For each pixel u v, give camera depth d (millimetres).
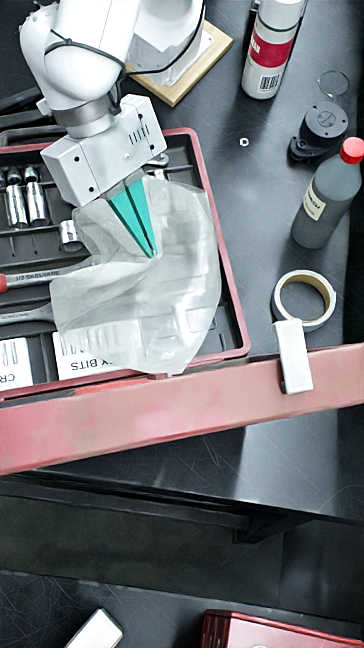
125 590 962
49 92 738
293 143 1119
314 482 941
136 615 952
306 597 1434
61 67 676
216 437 950
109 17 667
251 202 1097
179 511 1547
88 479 922
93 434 517
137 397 523
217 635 790
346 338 1025
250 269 1053
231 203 1093
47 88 735
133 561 1677
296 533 1596
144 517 1717
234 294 976
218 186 1102
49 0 1202
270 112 1165
